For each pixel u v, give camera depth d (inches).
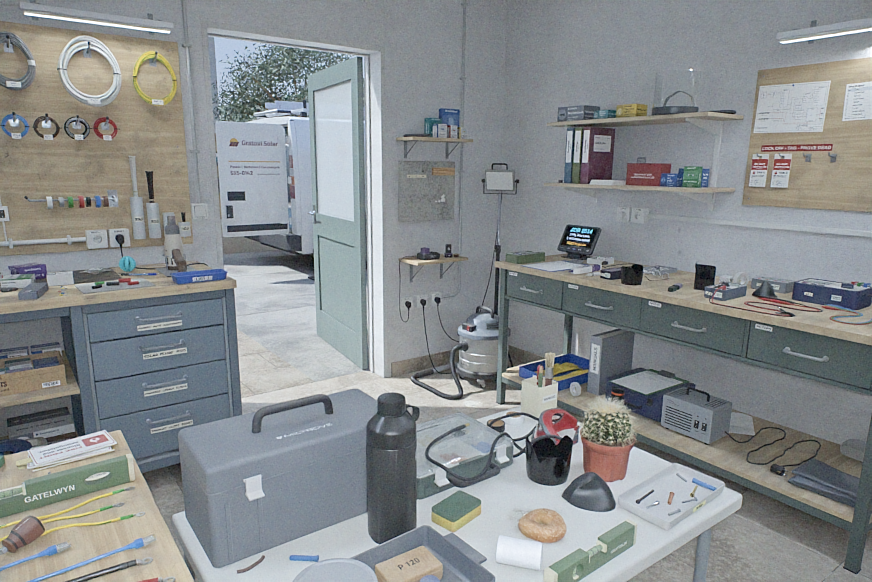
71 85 102.68
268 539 41.29
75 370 109.90
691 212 123.06
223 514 38.96
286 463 41.04
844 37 97.82
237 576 38.88
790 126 105.53
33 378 89.57
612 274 112.60
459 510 44.49
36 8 94.46
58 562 36.48
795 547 87.98
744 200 113.59
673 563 84.14
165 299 95.90
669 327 101.22
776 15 105.64
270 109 310.22
